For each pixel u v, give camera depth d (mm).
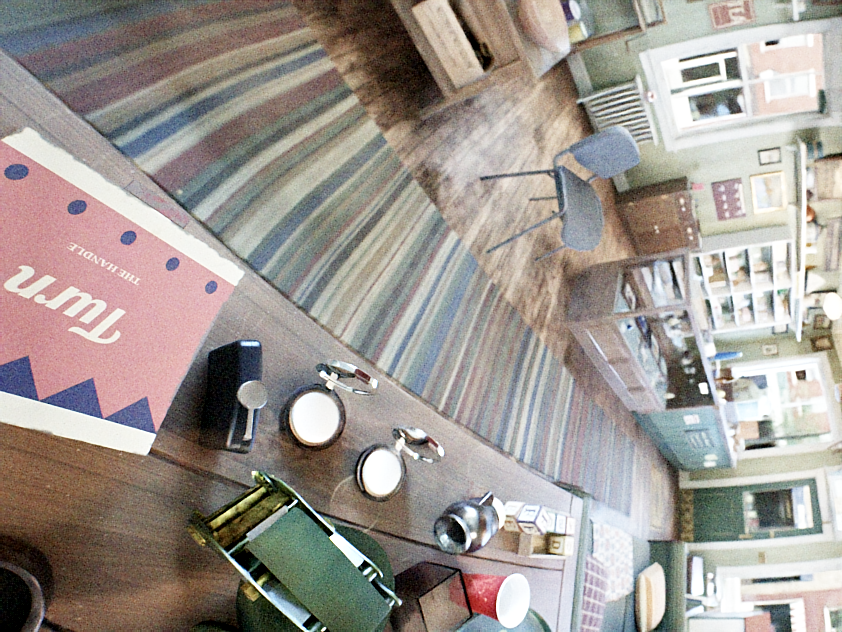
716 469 5441
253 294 258
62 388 80
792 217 4487
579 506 894
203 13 470
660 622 2028
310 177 840
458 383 1469
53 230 78
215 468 203
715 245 4654
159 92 421
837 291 5525
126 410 106
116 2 310
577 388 2620
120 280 107
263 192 697
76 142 115
